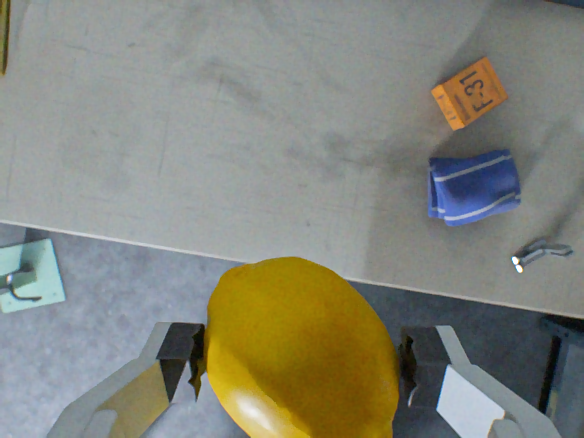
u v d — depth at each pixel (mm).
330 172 373
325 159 371
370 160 374
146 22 353
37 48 349
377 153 374
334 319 101
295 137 368
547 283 393
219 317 109
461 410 102
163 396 110
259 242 374
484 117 377
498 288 391
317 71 365
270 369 96
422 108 373
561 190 387
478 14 369
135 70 356
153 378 105
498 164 343
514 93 377
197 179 366
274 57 362
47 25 348
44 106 353
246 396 98
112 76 355
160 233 368
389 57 368
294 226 374
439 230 383
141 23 353
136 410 102
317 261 378
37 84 352
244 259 374
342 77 367
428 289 387
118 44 353
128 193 363
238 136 365
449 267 386
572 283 395
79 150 358
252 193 370
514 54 374
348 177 374
